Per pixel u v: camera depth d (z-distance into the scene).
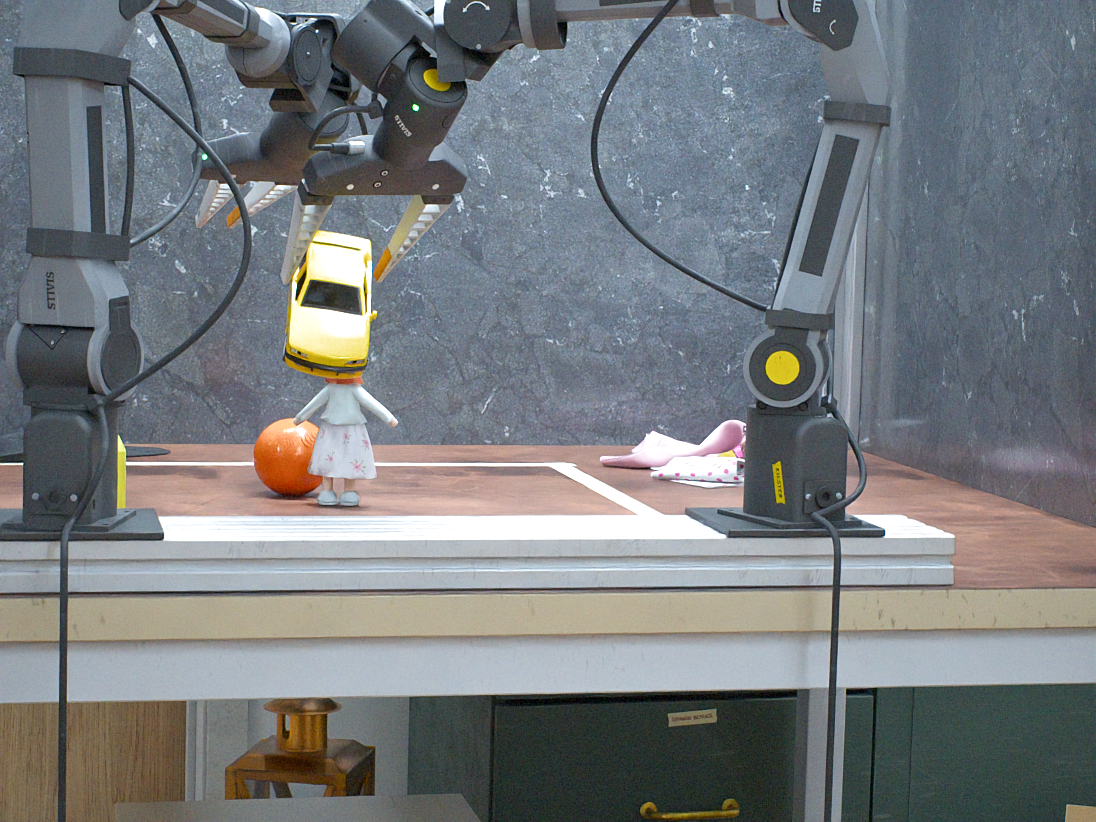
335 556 1.778
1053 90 2.350
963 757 3.151
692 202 2.859
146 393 2.741
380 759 3.507
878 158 2.831
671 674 1.841
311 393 2.782
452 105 1.925
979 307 2.528
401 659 1.794
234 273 2.750
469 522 1.881
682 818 3.020
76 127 1.730
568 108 2.816
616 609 1.816
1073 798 3.198
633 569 1.829
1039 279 2.379
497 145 2.802
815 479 1.860
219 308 1.742
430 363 2.809
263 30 1.960
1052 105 2.352
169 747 3.534
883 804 3.130
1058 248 2.336
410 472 2.541
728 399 2.891
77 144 1.732
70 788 3.502
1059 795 3.192
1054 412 2.342
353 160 1.969
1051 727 3.180
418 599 1.782
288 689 1.777
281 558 1.770
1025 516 2.320
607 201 1.944
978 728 3.152
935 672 1.887
